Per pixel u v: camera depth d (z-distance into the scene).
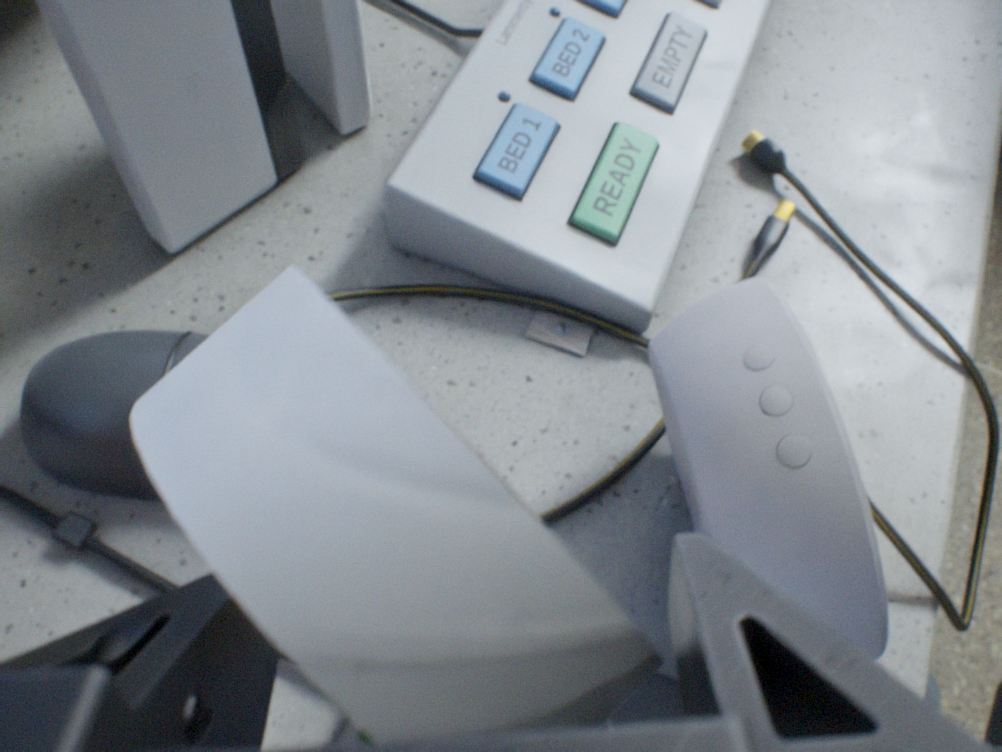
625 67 0.388
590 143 0.363
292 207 0.372
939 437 0.333
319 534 0.094
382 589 0.094
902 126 0.420
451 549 0.095
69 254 0.353
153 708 0.084
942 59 0.447
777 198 0.391
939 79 0.439
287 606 0.093
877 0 0.469
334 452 0.097
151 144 0.306
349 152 0.390
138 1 0.266
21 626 0.278
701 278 0.365
